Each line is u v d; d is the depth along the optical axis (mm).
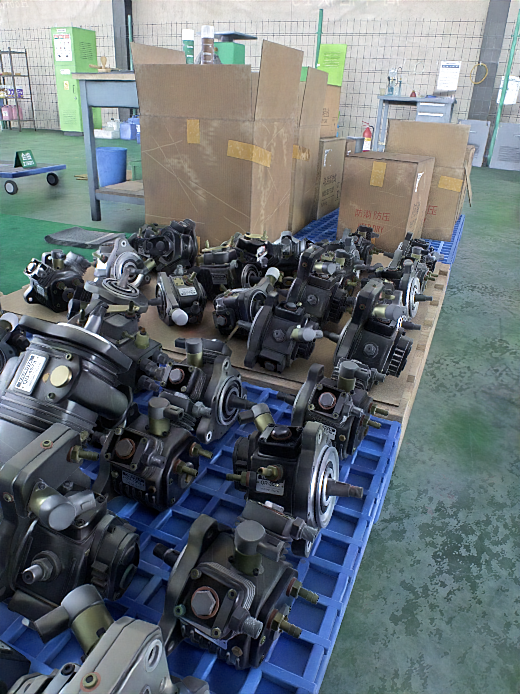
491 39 6362
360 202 1864
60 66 8285
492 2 6198
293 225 2049
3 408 569
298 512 574
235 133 1534
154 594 558
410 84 7275
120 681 284
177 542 616
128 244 1331
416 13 6879
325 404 697
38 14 9235
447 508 869
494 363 1387
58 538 476
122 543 479
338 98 2431
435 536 810
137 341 894
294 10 7484
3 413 566
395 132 2022
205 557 467
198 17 8100
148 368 885
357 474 759
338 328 1216
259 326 968
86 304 1053
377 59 7316
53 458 471
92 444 775
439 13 6772
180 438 639
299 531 488
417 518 845
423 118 6505
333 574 590
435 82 6747
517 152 6620
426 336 1213
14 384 575
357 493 602
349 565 595
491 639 649
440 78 6702
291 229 2041
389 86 7396
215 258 1272
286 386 970
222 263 1266
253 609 436
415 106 7365
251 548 435
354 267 1457
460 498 893
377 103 7146
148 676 308
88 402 568
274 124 1617
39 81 9310
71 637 509
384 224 1851
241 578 441
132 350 889
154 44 8588
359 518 666
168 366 760
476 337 1543
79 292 1080
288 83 1616
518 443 1050
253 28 7832
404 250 1518
